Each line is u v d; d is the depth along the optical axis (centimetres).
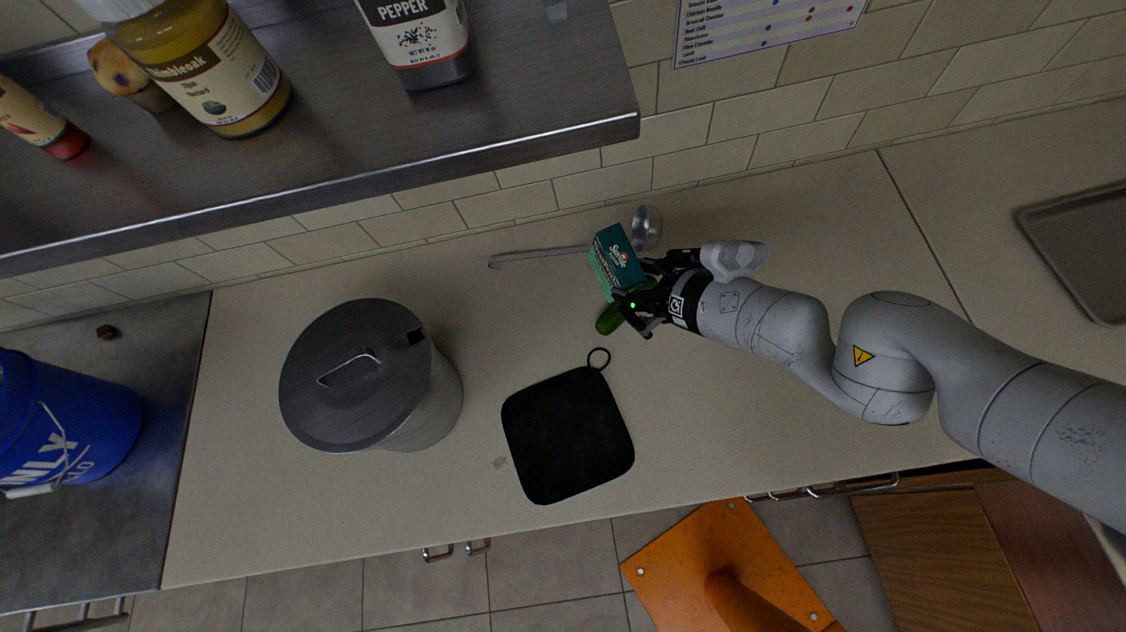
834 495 79.3
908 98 83.0
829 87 78.1
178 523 84.9
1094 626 70.4
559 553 155.7
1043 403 24.5
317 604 160.3
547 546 157.0
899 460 72.3
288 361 69.9
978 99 85.9
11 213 48.3
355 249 99.6
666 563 149.0
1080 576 71.1
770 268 87.6
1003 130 91.7
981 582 92.3
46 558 85.9
